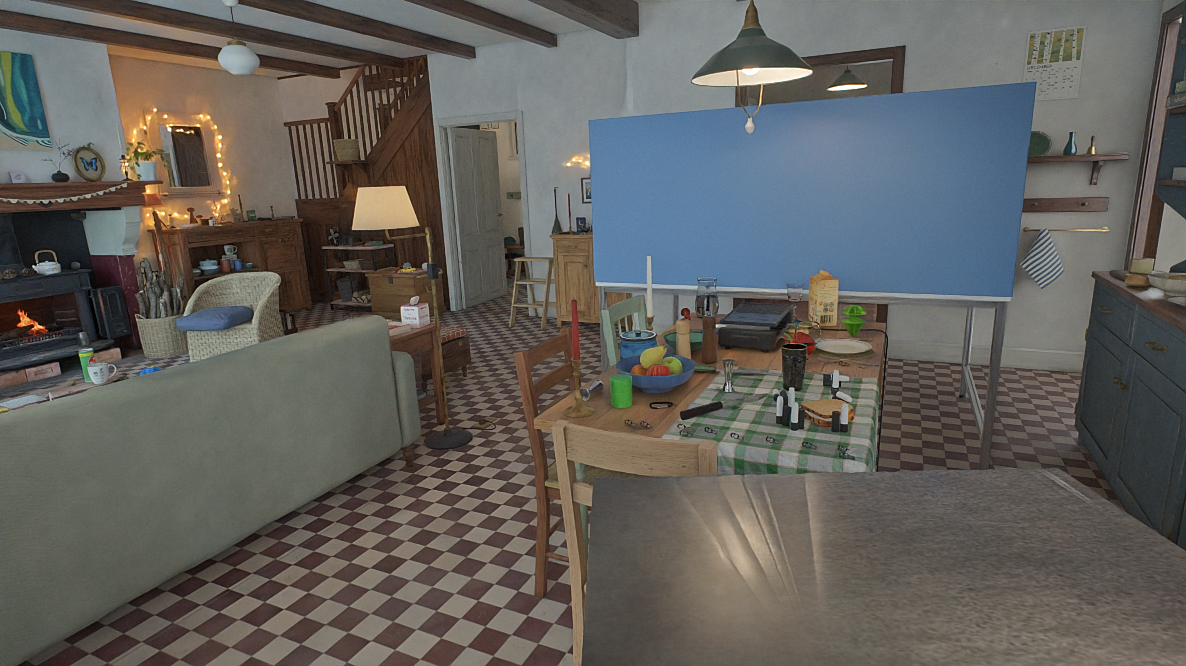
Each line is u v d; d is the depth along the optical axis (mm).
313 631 2085
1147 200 3828
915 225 2715
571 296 6167
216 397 2250
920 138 2636
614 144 3222
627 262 3335
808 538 897
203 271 6615
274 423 2470
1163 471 2144
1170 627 699
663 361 2003
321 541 2618
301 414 2579
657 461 1307
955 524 916
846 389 1918
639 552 880
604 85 5934
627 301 2807
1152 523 2215
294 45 5628
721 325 2603
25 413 1798
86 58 5307
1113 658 659
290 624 2123
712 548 882
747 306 2687
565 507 1467
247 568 2450
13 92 4875
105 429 1939
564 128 6205
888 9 4327
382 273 6919
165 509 2115
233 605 2233
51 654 2028
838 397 1799
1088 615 723
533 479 3086
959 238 2655
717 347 2449
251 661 1963
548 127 6277
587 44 5917
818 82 7711
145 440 2046
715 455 1280
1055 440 3280
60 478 1842
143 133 6383
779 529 922
